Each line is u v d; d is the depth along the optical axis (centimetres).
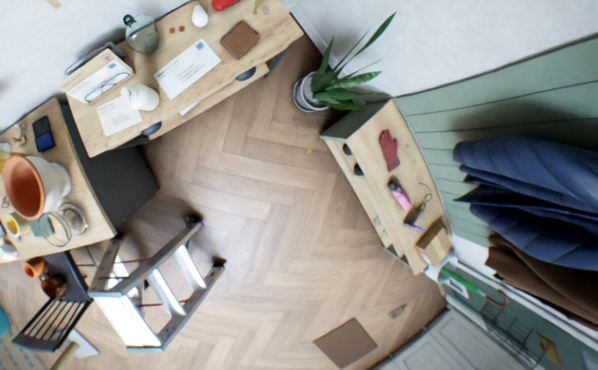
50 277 72.2
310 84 136.3
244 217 130.1
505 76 37.6
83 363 69.0
